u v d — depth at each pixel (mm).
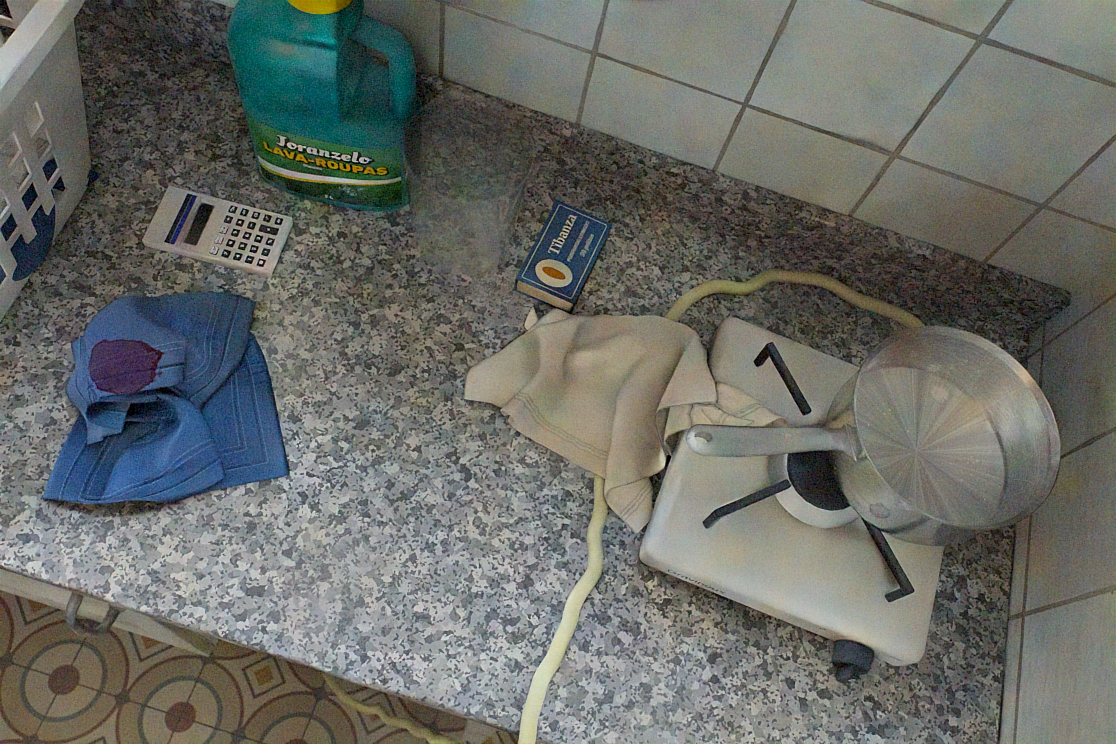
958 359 826
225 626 776
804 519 824
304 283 915
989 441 838
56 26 702
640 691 807
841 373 894
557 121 958
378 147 862
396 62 801
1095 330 910
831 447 737
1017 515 737
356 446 856
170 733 1520
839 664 804
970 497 812
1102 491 815
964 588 894
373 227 954
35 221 848
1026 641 852
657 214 1016
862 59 792
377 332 906
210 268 906
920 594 815
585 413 898
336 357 889
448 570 823
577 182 1017
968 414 846
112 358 781
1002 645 876
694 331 929
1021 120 802
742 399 846
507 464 872
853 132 867
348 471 846
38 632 1550
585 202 1008
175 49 1005
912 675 851
